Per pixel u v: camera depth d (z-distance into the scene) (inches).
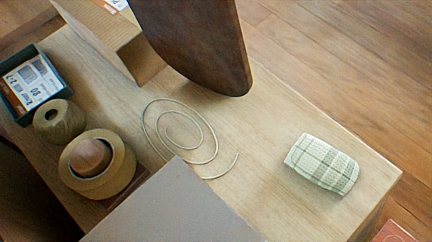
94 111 30.28
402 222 56.76
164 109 30.44
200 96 31.09
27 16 72.91
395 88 68.84
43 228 26.46
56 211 32.06
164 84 31.66
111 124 29.70
